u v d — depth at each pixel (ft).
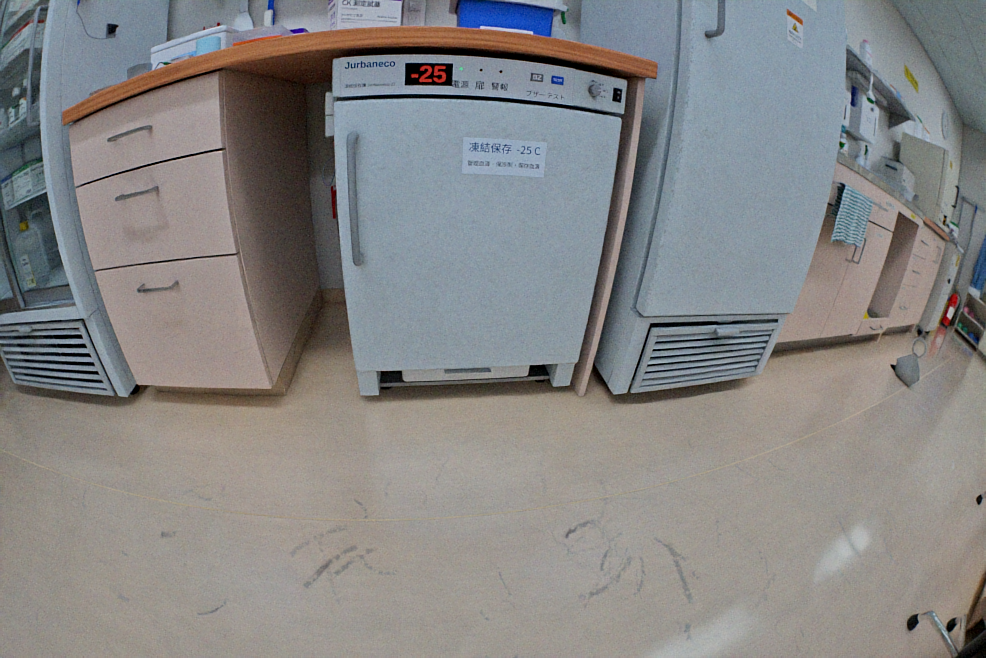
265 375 2.766
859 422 2.865
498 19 2.564
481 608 1.753
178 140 1.767
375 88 1.895
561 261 2.639
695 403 3.329
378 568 1.930
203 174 1.925
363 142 2.054
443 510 2.343
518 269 2.629
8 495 1.270
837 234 2.823
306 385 3.331
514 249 2.548
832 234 2.801
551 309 2.834
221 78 1.671
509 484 2.556
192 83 1.603
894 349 4.383
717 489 2.424
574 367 3.499
